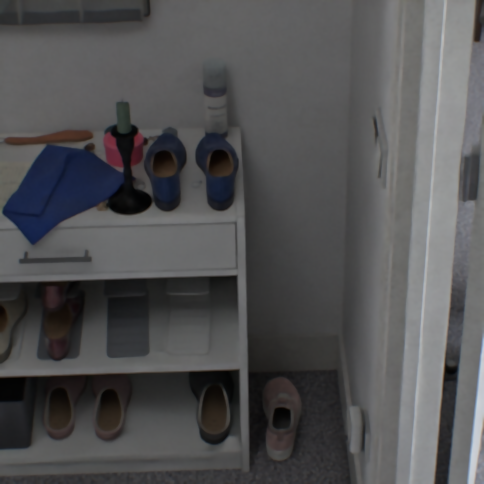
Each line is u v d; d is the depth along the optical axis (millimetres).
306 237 3489
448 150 2388
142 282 3310
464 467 2817
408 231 2482
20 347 3286
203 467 3429
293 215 3450
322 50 3193
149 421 3475
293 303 3606
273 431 3414
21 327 3345
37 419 3487
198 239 3026
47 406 3458
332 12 3139
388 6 2477
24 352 3277
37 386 3586
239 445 3402
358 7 2996
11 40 3157
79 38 3159
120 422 3443
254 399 3635
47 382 3531
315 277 3560
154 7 3120
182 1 3114
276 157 3353
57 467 3416
